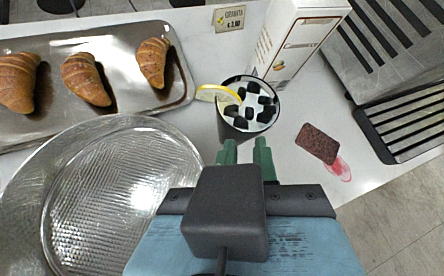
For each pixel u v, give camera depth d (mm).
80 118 308
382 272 1134
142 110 330
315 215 71
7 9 1412
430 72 280
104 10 1576
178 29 422
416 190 1387
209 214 57
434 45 243
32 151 282
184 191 100
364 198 1298
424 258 1206
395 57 288
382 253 1176
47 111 304
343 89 431
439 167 1500
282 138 357
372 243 1190
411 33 262
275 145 349
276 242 64
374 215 1263
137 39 388
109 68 352
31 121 294
